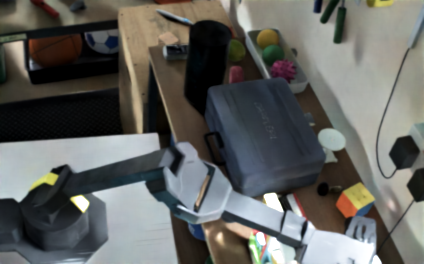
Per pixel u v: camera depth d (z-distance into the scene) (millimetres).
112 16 2132
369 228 966
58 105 2468
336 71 1420
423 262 1148
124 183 862
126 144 1252
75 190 924
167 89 1407
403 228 1213
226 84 1306
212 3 2098
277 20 1740
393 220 1251
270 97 1295
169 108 1364
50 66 2304
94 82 2409
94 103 2503
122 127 2424
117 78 2443
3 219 1020
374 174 1309
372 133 1293
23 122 2375
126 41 1893
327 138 1277
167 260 1072
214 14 2053
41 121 2393
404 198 1195
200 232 1518
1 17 2058
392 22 1140
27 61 2360
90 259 1050
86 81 2407
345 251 841
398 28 1123
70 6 2147
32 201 960
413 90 1108
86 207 1036
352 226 974
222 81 1350
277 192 1236
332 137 1281
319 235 841
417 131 1049
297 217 860
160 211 1146
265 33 1507
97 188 897
